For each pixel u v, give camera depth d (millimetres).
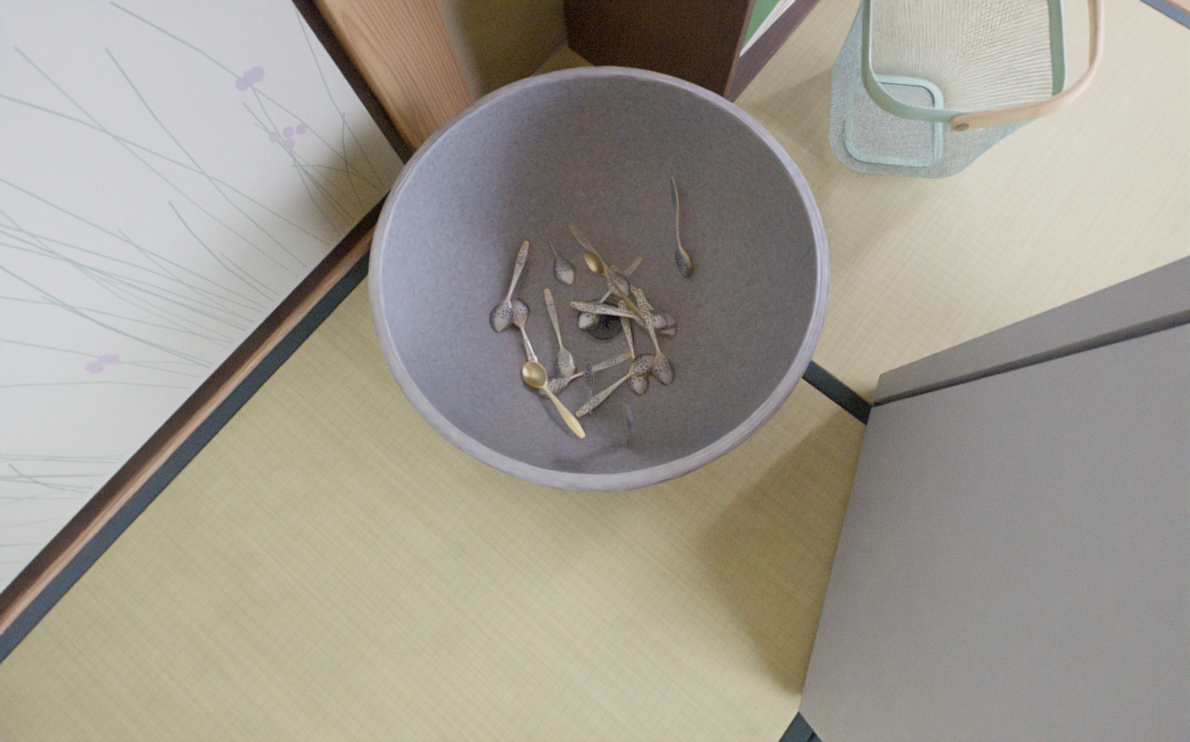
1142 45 865
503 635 690
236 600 702
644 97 631
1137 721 281
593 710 671
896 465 614
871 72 653
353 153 679
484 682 679
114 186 481
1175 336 332
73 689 681
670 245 761
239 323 705
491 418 639
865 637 561
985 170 822
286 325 767
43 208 448
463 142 619
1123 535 323
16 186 424
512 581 704
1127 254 792
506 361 719
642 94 628
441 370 629
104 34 409
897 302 779
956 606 443
